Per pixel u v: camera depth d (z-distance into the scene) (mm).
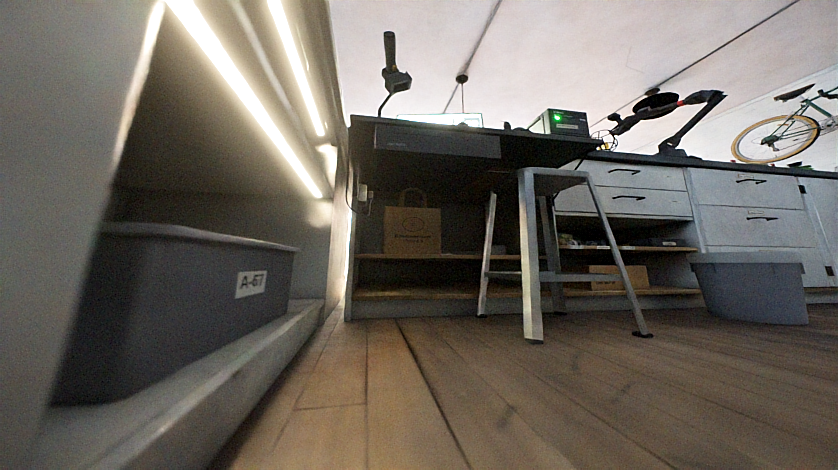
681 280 1240
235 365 277
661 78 3003
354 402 353
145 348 223
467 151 758
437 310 944
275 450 263
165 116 389
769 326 795
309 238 837
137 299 219
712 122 3791
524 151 914
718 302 930
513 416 322
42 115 96
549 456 255
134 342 215
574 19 2282
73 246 108
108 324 211
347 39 2493
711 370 464
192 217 790
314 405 346
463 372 451
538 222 1143
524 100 3414
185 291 265
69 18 103
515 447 267
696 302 1152
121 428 172
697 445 271
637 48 2586
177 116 389
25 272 93
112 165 123
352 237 906
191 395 214
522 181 765
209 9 225
